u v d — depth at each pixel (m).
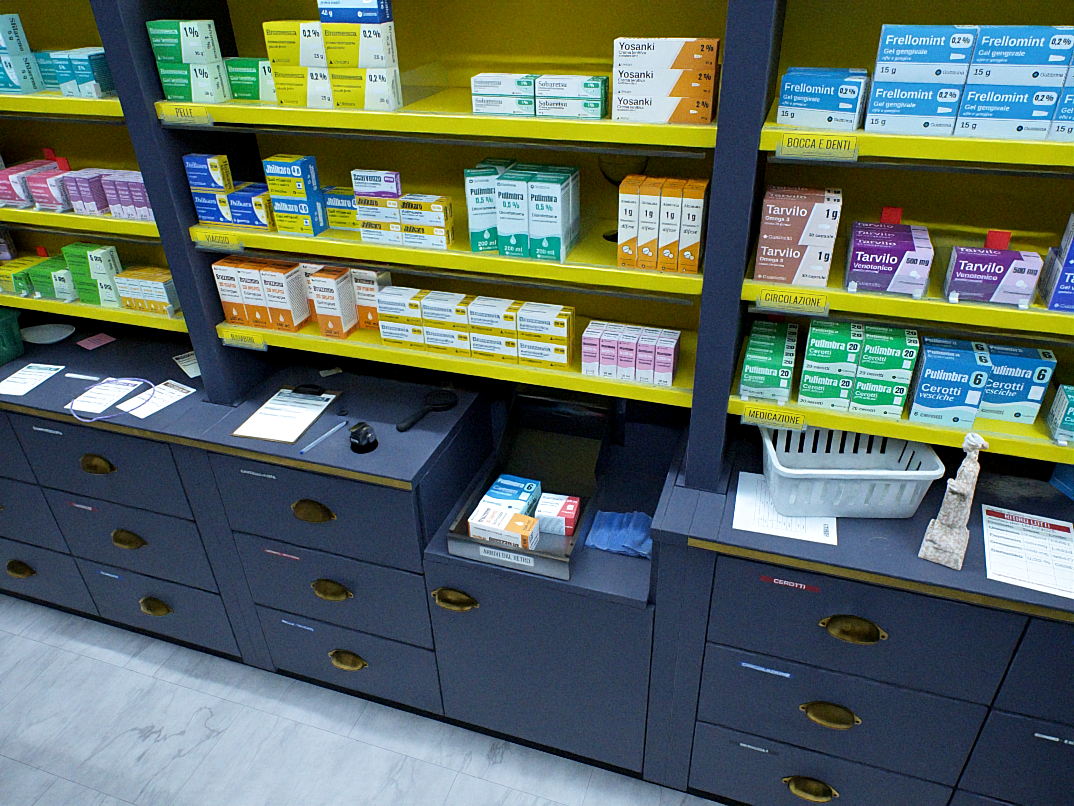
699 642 1.549
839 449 1.615
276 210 1.546
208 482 1.800
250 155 1.766
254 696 2.192
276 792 1.944
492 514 1.653
